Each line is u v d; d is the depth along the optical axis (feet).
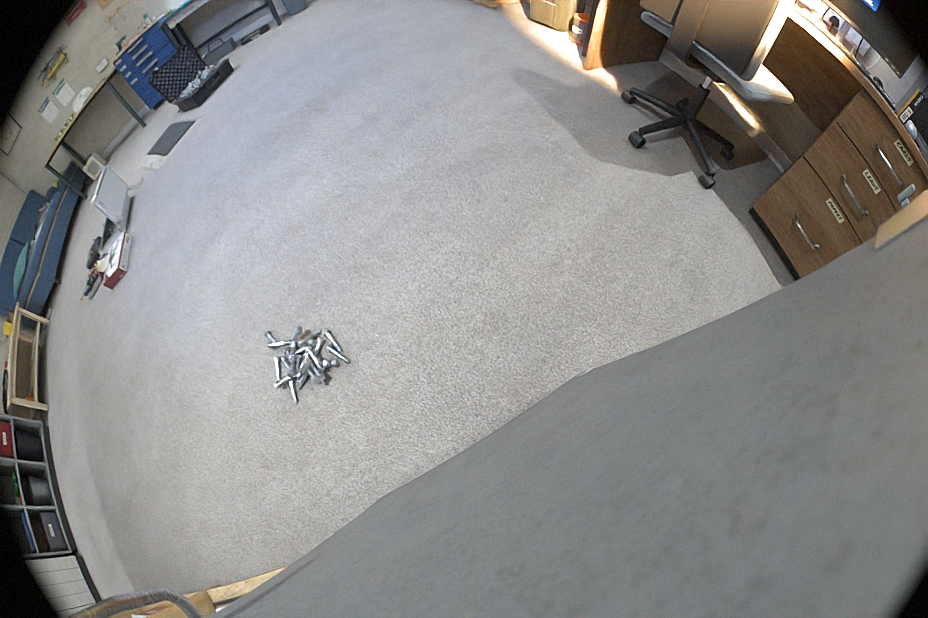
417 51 3.766
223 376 2.368
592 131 3.101
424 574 0.353
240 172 3.132
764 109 2.734
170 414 2.239
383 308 2.524
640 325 2.440
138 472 1.994
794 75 1.793
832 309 0.208
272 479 2.110
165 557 1.689
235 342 2.464
